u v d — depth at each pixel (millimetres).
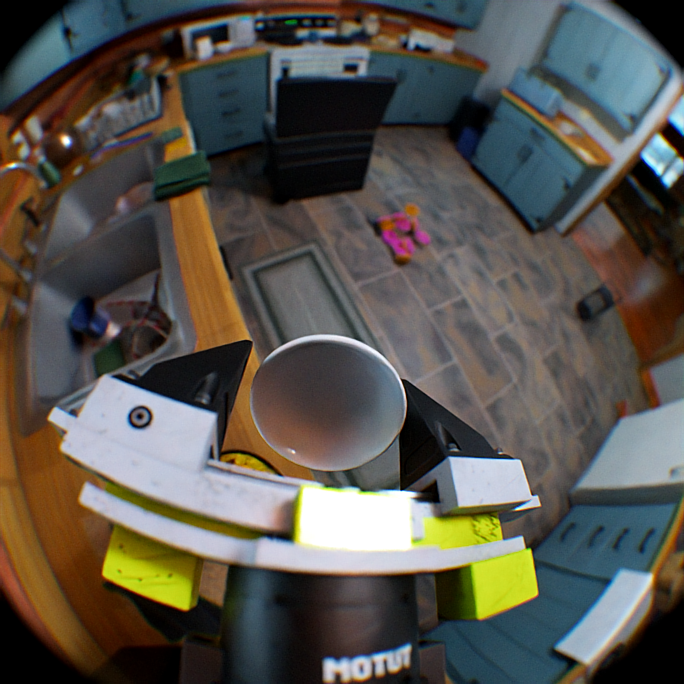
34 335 359
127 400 68
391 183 1959
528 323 1633
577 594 497
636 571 347
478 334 1546
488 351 1513
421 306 1565
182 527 50
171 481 57
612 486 859
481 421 1352
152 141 618
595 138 1283
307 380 153
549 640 367
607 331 1756
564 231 2060
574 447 1339
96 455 51
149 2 506
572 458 1310
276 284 1500
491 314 1613
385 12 1368
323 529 53
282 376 144
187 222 503
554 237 2071
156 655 155
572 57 823
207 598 260
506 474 93
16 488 223
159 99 766
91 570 226
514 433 1343
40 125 427
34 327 365
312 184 1675
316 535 52
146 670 109
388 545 54
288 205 1744
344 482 1168
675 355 1222
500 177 1941
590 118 1207
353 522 57
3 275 338
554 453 1315
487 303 1640
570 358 1585
